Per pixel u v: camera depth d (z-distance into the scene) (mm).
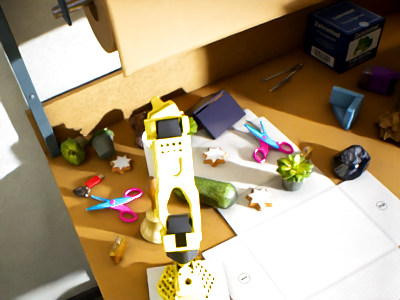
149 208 833
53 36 887
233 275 757
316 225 767
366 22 908
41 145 1072
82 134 1088
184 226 564
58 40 898
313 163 854
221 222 833
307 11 998
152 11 619
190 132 923
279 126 940
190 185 552
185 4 625
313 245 746
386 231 719
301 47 1088
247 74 1076
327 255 727
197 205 556
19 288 1586
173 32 655
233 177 887
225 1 639
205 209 862
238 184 872
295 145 891
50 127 1000
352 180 801
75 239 1468
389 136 821
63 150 1023
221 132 960
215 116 964
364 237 725
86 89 986
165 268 770
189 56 1003
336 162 812
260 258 761
